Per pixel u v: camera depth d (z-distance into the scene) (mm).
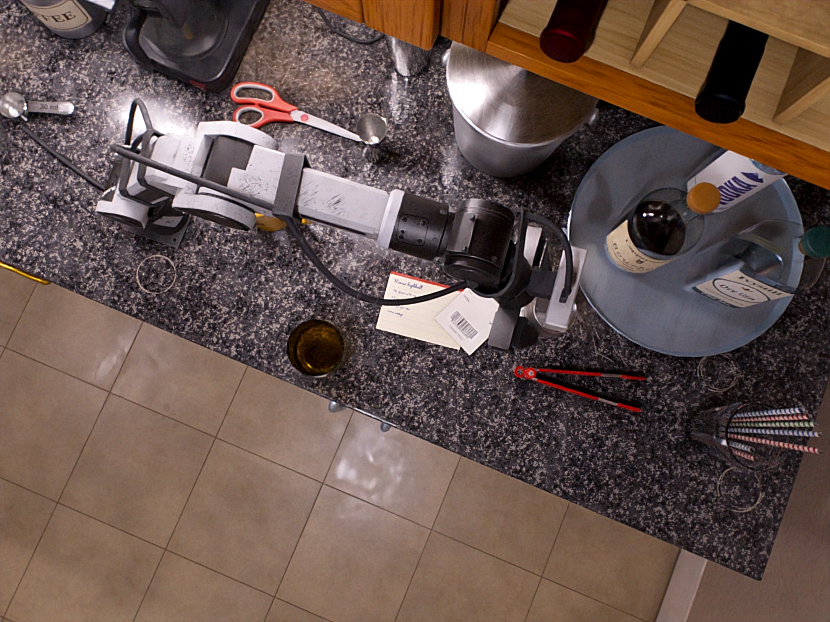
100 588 1783
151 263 968
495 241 620
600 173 989
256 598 1785
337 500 1818
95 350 1860
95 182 974
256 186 611
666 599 1783
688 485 938
